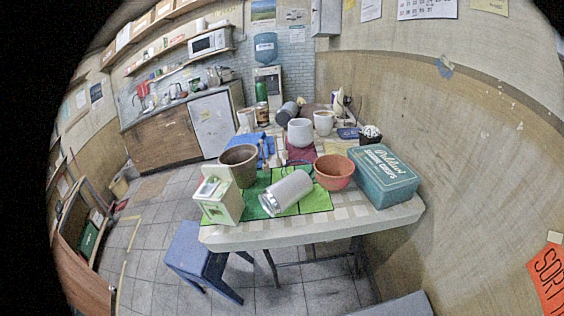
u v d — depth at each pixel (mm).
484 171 253
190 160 1819
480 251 268
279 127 765
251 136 591
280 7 1163
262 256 1069
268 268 1012
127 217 1120
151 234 1051
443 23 204
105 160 1035
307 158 576
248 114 687
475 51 174
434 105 352
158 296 702
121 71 718
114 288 514
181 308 706
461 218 328
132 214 1165
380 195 392
